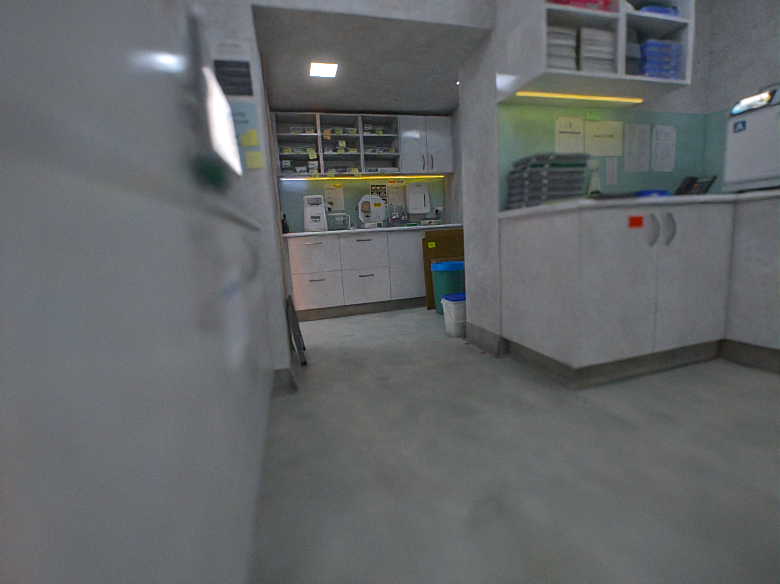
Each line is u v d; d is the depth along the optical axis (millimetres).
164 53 476
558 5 1540
